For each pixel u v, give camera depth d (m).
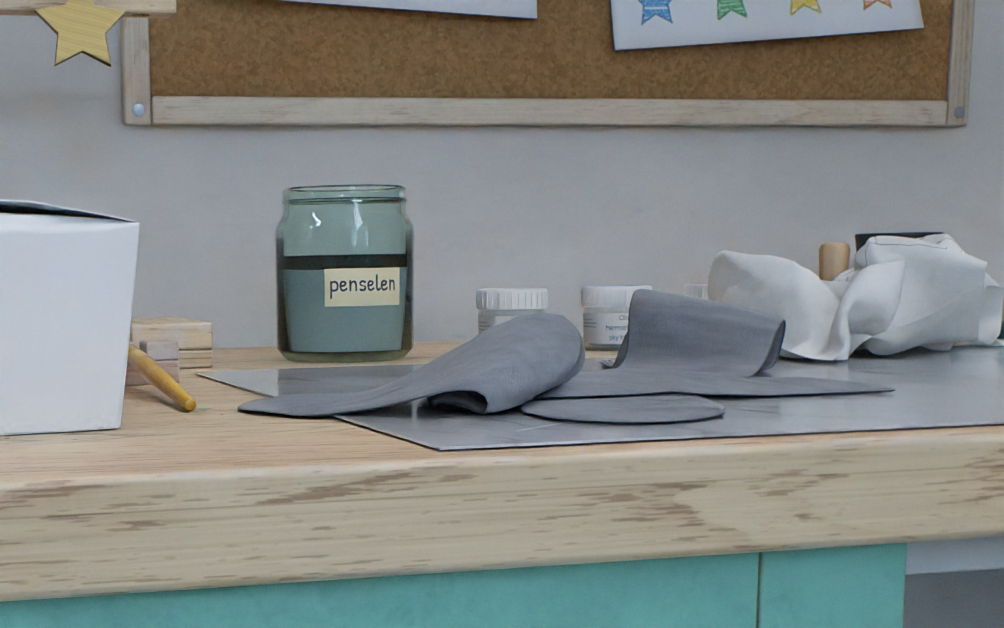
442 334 0.981
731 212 1.012
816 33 0.983
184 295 0.940
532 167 0.976
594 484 0.404
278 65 0.920
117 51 0.907
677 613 0.439
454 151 0.963
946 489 0.428
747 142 1.006
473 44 0.945
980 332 0.778
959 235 1.052
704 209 1.007
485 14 0.932
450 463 0.395
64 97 0.905
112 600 0.401
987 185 1.051
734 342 0.618
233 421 0.495
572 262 0.993
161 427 0.481
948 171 1.042
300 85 0.925
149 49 0.901
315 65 0.925
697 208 1.006
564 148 0.979
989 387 0.551
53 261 0.454
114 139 0.915
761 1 0.977
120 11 0.754
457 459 0.396
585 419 0.455
